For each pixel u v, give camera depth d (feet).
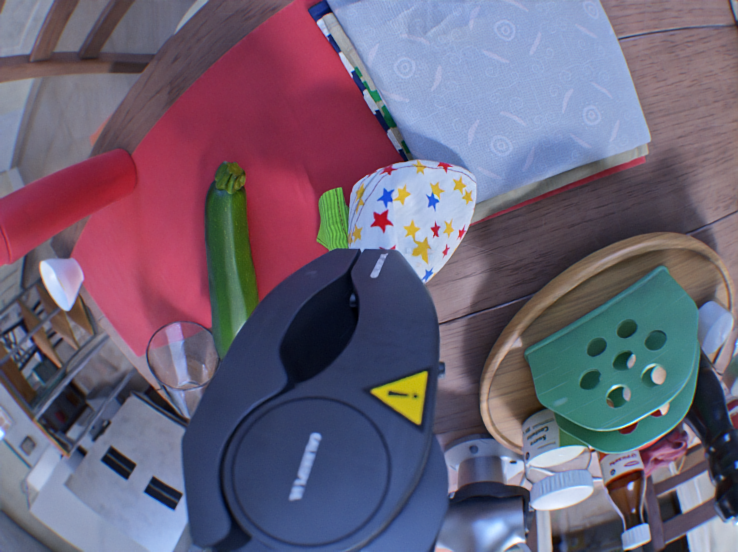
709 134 0.423
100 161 0.677
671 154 0.498
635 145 0.493
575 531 8.392
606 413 0.459
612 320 0.595
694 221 0.553
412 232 0.543
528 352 0.743
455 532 0.883
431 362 0.263
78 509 4.203
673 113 0.445
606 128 0.495
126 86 2.929
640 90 0.452
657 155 0.514
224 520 0.165
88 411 10.952
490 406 0.901
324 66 0.593
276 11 0.532
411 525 0.192
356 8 0.468
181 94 0.668
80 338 7.076
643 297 0.554
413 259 0.547
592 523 7.814
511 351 0.774
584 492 0.619
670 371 0.394
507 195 0.647
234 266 0.783
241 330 0.313
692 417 0.553
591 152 0.529
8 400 6.909
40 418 8.024
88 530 4.092
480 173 0.617
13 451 6.094
